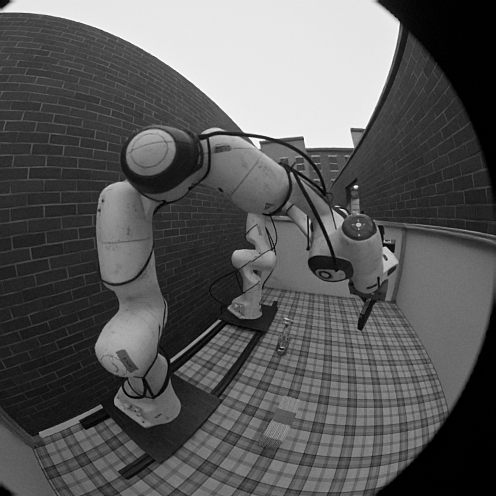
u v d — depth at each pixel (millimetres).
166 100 1380
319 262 296
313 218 361
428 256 350
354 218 230
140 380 309
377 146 1031
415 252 497
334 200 4494
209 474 180
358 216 225
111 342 235
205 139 250
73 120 761
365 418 173
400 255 682
